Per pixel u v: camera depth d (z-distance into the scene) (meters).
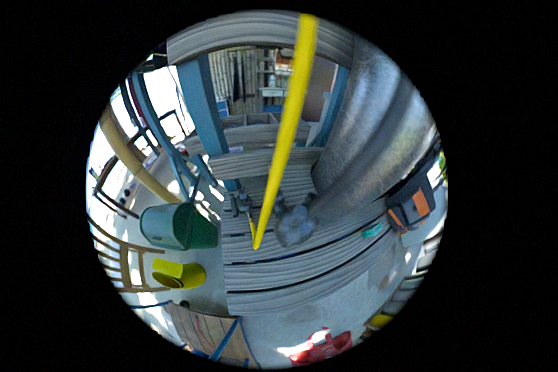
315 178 0.233
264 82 1.421
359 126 0.086
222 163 0.248
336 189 0.066
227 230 0.310
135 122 0.218
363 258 0.225
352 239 0.276
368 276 0.406
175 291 0.350
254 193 0.397
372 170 0.097
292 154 0.262
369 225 0.297
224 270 0.234
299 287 0.205
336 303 0.343
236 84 1.091
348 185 0.057
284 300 0.182
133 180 0.772
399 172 0.067
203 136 0.194
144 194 0.879
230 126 0.687
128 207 0.511
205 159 1.239
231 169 0.273
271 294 0.196
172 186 0.967
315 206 0.091
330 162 0.167
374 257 0.213
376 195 0.120
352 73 0.053
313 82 1.306
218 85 1.291
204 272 0.497
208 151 0.232
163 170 1.161
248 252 0.272
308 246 0.280
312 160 0.279
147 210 0.295
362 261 0.219
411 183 0.169
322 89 1.464
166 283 0.247
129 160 0.205
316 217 0.122
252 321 0.313
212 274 0.512
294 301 0.178
